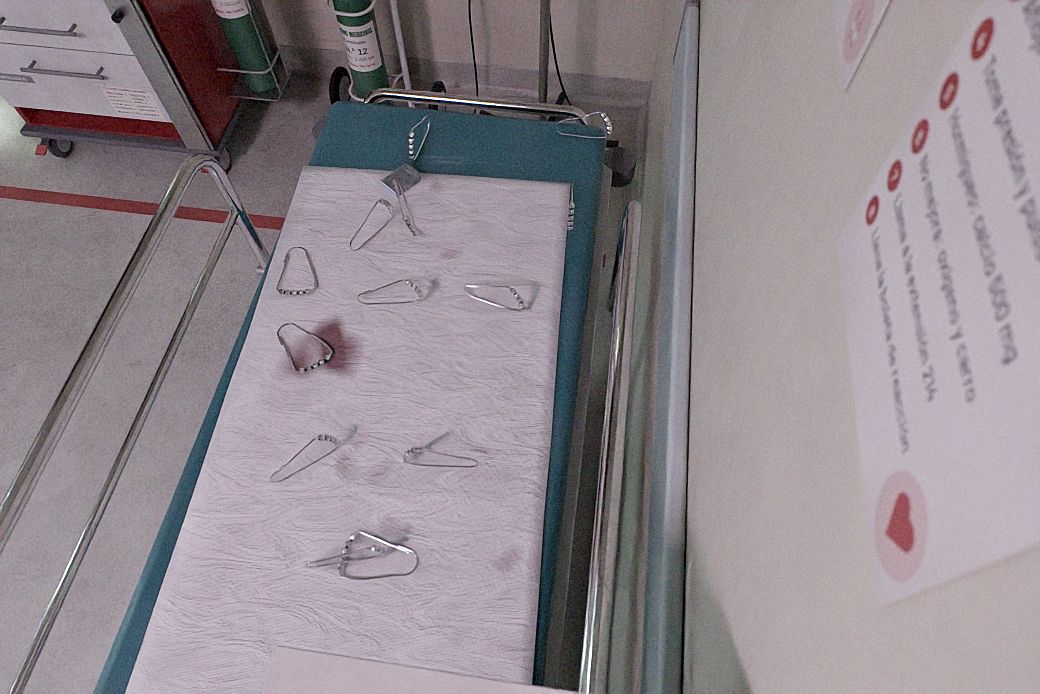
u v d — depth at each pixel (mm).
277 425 988
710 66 1049
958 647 253
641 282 1799
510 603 869
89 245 2155
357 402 1008
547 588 886
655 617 773
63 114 2226
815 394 431
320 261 1133
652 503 908
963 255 278
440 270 1126
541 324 1073
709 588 646
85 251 2144
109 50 1879
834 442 392
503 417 995
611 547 707
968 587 251
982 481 248
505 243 1152
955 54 305
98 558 1680
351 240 1114
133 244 2157
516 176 1230
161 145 2170
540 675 840
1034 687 212
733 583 566
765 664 463
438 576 885
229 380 1027
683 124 1110
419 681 463
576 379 1043
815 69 515
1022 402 231
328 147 1265
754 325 600
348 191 1208
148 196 2255
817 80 507
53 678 1549
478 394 1014
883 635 309
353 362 1041
